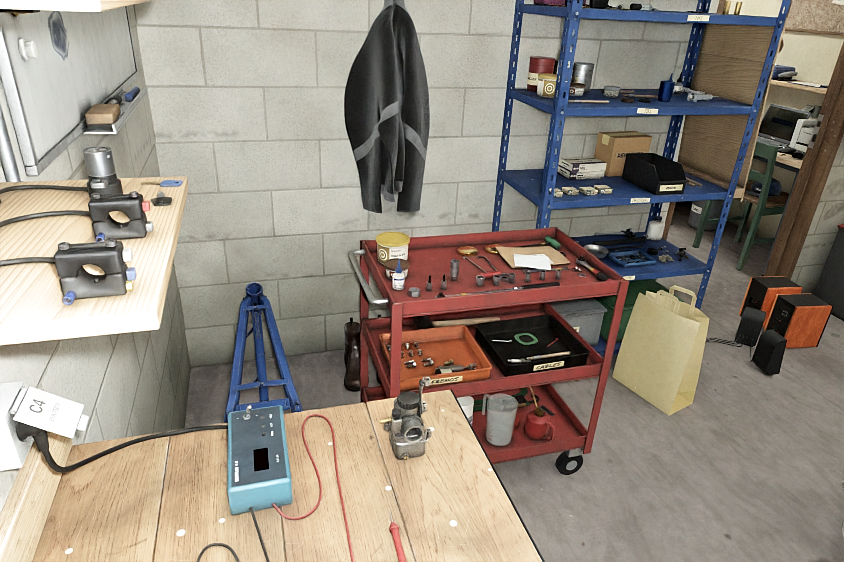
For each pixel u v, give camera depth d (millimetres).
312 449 929
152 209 682
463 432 981
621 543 1847
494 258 1933
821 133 3128
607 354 1841
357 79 2231
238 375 1646
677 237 4305
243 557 749
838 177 3188
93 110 1169
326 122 2281
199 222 2312
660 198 2350
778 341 2649
